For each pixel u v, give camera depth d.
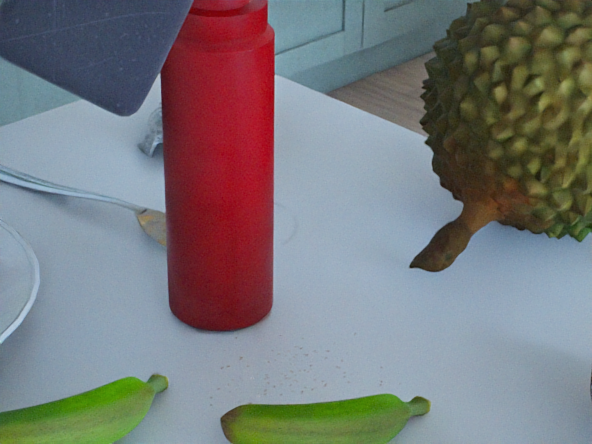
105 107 0.214
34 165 0.908
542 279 0.821
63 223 0.846
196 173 0.707
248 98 0.693
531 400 0.719
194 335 0.752
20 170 0.901
